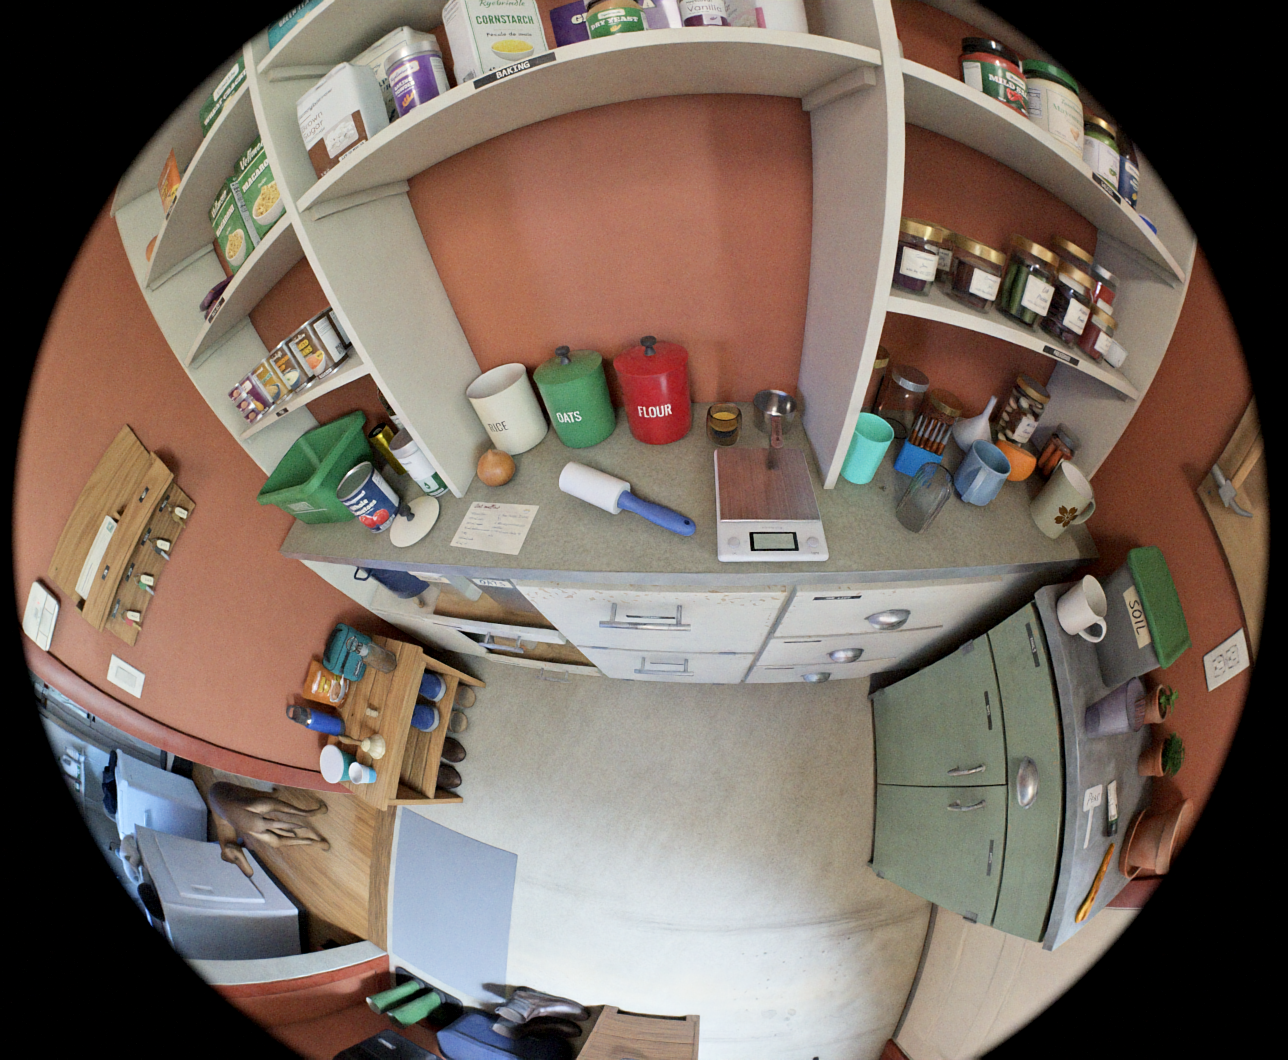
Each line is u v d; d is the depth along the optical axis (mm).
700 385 667
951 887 286
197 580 418
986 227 250
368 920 583
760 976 481
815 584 469
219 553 498
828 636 663
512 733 1173
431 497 645
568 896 775
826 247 350
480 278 497
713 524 517
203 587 436
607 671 1073
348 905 609
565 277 501
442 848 877
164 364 239
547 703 1234
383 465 782
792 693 1124
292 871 633
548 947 631
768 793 931
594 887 795
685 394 572
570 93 187
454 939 610
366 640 927
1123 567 192
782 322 529
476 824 952
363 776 647
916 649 797
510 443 661
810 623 600
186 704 302
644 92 215
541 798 1014
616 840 903
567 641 1085
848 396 389
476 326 580
